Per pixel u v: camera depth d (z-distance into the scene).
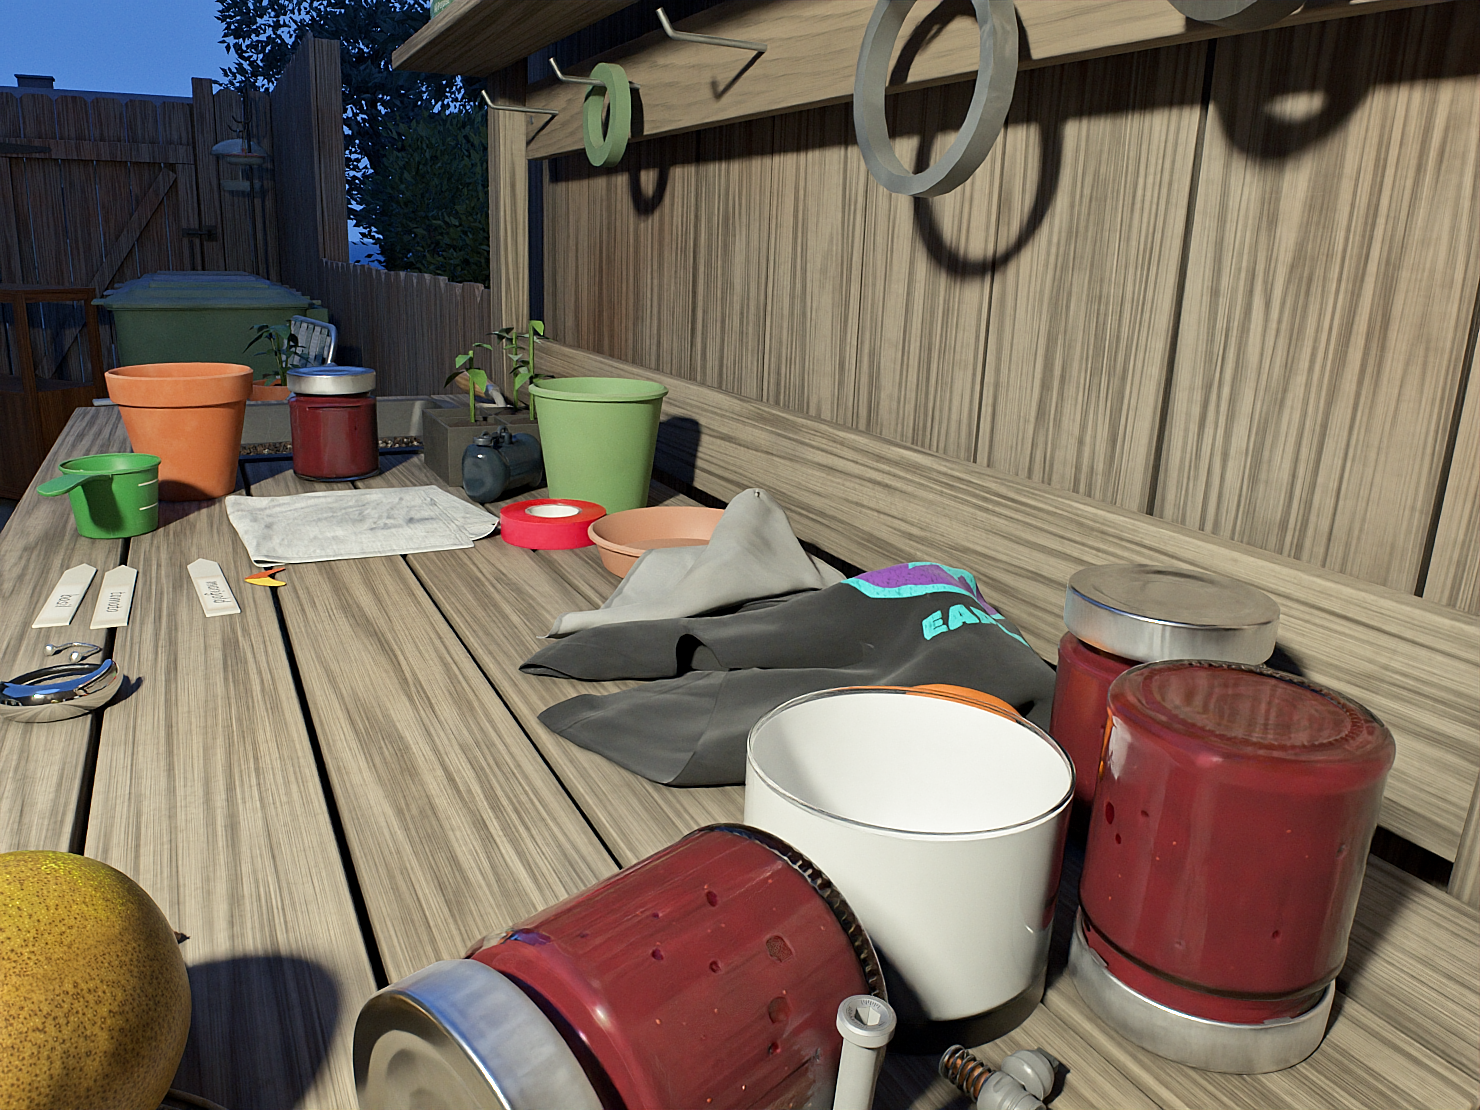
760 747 0.326
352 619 0.592
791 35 0.741
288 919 0.328
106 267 5.175
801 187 0.865
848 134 0.798
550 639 0.574
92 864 0.231
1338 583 0.417
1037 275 0.636
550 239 1.456
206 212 5.318
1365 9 0.392
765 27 0.772
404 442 1.334
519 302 1.418
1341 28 0.451
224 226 5.374
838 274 0.829
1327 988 0.289
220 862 0.356
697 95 0.881
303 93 3.968
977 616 0.488
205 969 0.303
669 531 0.770
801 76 0.735
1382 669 0.401
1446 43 0.412
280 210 5.279
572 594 0.650
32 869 0.218
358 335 3.174
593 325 1.330
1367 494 0.464
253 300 3.118
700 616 0.620
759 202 0.930
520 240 1.397
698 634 0.523
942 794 0.359
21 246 5.012
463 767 0.430
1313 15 0.408
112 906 0.222
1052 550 0.558
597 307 1.311
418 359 2.365
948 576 0.524
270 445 1.276
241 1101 0.256
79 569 0.652
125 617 0.573
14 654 0.521
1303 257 0.480
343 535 0.741
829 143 0.822
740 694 0.480
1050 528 0.558
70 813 0.380
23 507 0.799
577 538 0.747
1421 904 0.357
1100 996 0.296
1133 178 0.564
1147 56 0.546
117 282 5.246
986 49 0.509
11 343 5.068
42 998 0.197
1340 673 0.417
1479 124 0.405
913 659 0.482
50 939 0.205
